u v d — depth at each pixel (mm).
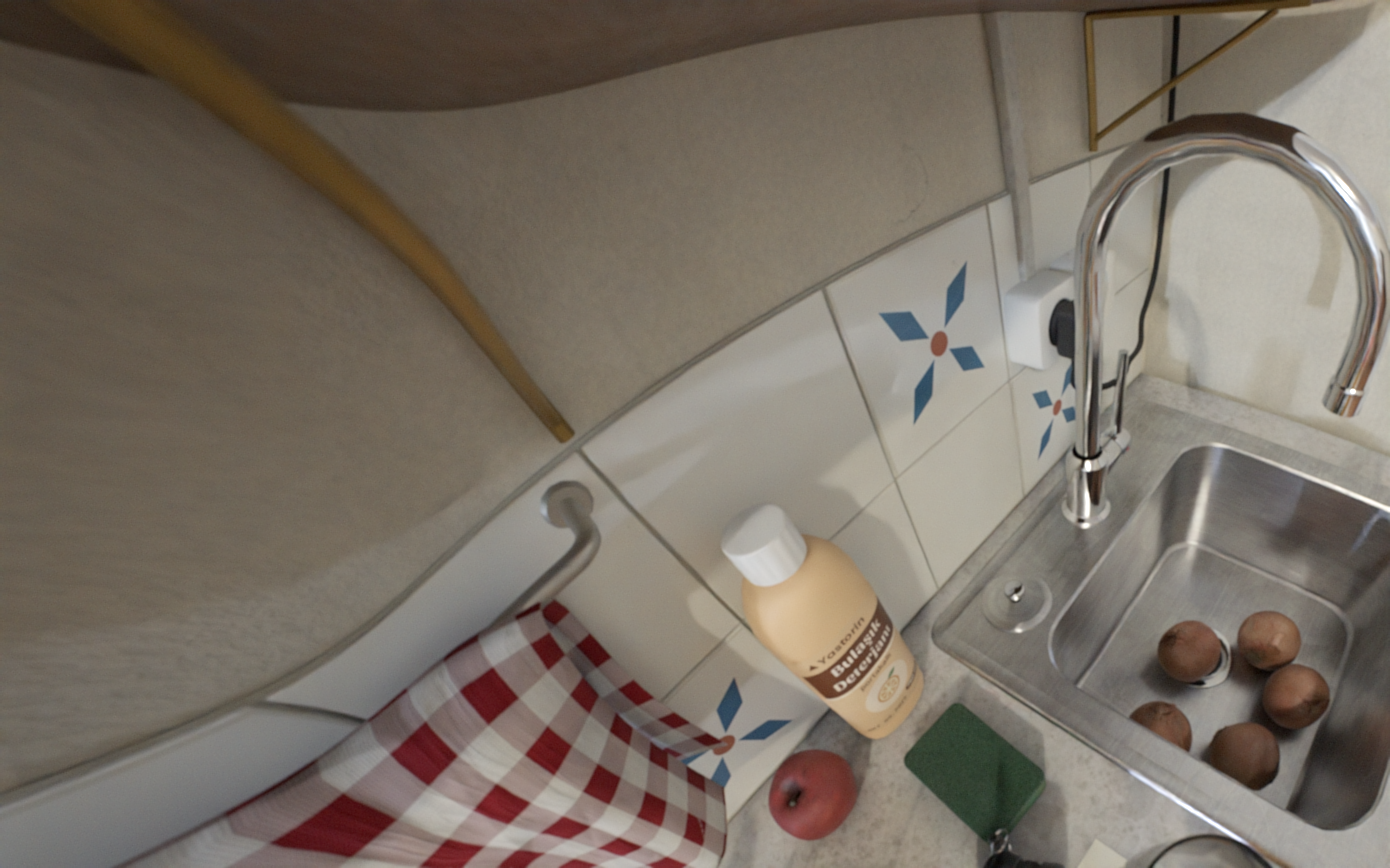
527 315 152
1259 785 454
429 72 85
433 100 100
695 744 276
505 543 177
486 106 113
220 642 119
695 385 221
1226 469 591
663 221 177
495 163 122
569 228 150
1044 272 390
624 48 99
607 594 227
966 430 416
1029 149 324
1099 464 462
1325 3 286
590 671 209
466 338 138
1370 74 300
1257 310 535
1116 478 559
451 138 113
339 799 115
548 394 172
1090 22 284
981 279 347
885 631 341
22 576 103
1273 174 415
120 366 98
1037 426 512
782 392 262
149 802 123
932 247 297
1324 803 407
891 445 352
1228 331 578
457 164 116
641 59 117
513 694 154
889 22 198
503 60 85
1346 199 194
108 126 92
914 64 223
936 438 389
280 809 110
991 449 461
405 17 66
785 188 211
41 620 106
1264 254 483
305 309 107
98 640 110
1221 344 597
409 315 122
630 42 96
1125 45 340
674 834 220
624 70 123
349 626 138
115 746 118
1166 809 347
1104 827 346
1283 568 631
